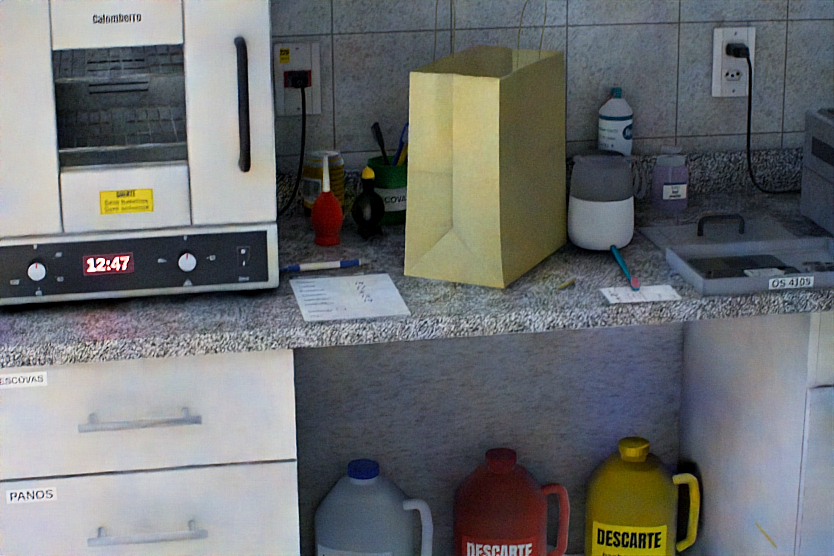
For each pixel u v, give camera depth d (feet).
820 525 8.618
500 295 8.128
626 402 10.321
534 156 8.521
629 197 8.772
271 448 7.929
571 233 8.853
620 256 8.530
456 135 8.141
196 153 7.827
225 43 7.703
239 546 8.045
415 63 9.431
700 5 9.638
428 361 10.001
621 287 8.235
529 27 9.492
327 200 8.861
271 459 7.947
